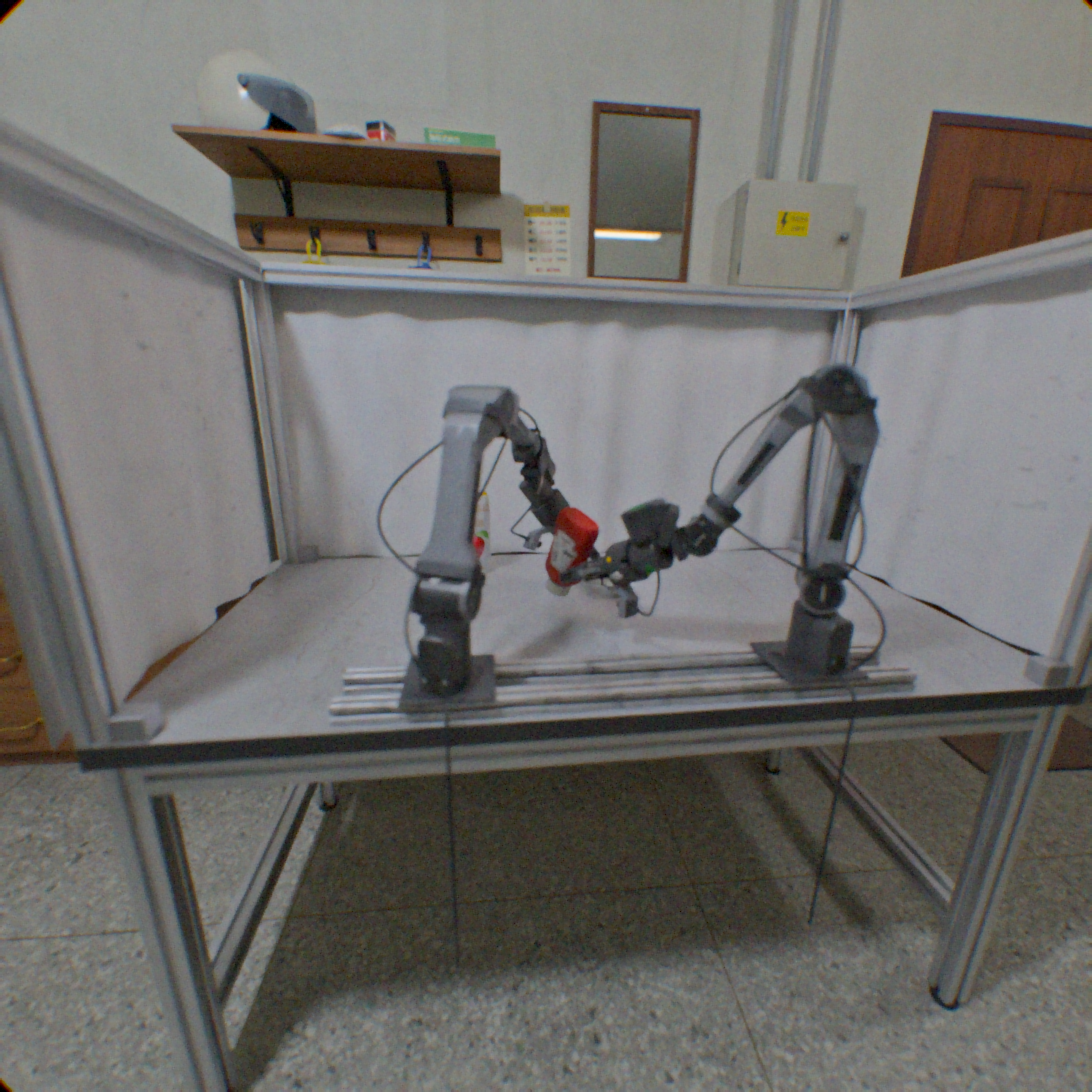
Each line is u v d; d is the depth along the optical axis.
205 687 0.796
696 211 1.775
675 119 1.683
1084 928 1.248
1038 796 1.660
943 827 1.532
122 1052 0.982
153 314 0.861
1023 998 1.100
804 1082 0.961
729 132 1.719
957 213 1.861
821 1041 1.022
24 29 1.461
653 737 0.783
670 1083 0.955
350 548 1.409
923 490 1.174
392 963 1.142
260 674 0.835
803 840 1.476
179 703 0.756
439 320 1.281
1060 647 0.859
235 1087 0.938
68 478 0.672
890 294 1.199
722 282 1.848
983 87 1.757
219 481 1.057
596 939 1.199
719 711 0.774
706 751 0.804
